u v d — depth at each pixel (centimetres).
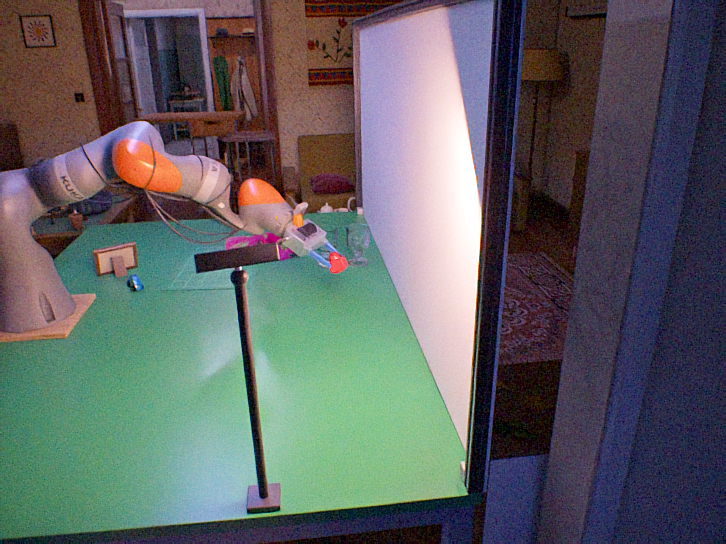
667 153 96.1
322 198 464.4
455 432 120.0
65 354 152.9
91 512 100.2
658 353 114.2
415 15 134.5
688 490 131.0
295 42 506.5
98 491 105.1
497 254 85.6
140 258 221.6
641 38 97.1
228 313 175.0
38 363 148.6
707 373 118.1
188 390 136.2
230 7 737.3
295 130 535.8
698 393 119.8
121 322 170.4
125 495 104.1
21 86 489.6
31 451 115.7
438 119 119.5
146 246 234.7
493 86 77.0
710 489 131.9
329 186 467.4
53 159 153.6
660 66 92.6
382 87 191.0
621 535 133.7
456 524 107.2
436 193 125.5
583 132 498.3
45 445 117.5
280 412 127.6
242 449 116.0
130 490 105.3
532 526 165.6
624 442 119.7
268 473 109.4
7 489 105.4
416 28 134.3
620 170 106.8
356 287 191.9
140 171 148.9
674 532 136.0
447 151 114.1
